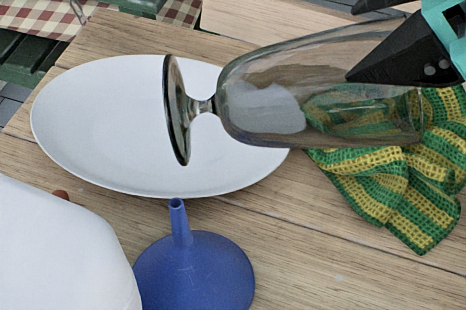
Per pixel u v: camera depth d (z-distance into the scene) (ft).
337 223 2.584
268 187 2.691
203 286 2.306
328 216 2.603
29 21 4.477
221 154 2.764
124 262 1.702
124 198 2.697
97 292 1.602
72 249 1.624
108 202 2.690
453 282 2.424
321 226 2.581
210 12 3.451
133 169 2.745
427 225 2.546
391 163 2.547
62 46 4.602
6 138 2.897
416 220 2.561
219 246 2.397
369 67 1.389
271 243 2.552
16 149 2.861
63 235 1.647
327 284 2.447
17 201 1.709
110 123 2.885
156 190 2.642
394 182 2.528
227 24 3.438
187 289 2.298
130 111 2.915
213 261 2.326
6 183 1.743
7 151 2.858
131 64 2.989
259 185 2.698
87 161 2.755
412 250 2.504
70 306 1.552
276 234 2.572
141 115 2.900
